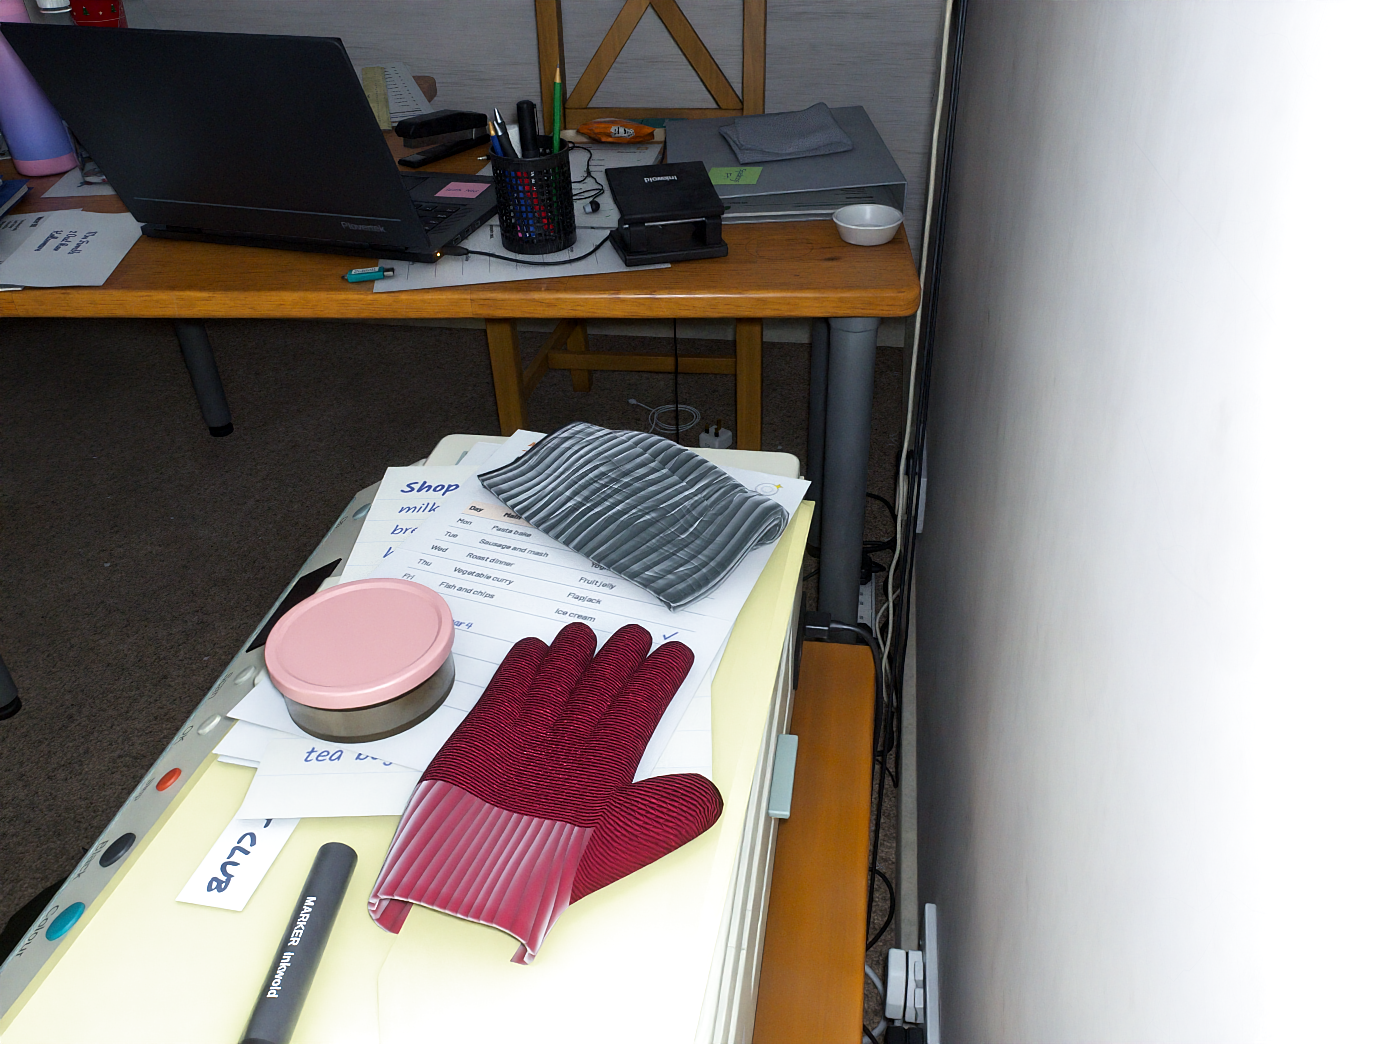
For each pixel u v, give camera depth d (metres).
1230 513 0.255
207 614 1.747
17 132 1.428
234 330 2.612
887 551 1.832
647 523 0.654
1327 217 0.213
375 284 1.142
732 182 1.278
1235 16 0.280
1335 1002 0.189
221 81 1.047
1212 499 0.269
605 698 0.535
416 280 1.148
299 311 1.143
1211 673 0.261
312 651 0.543
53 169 1.460
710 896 0.471
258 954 0.454
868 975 1.193
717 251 1.173
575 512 0.667
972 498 0.850
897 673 1.592
